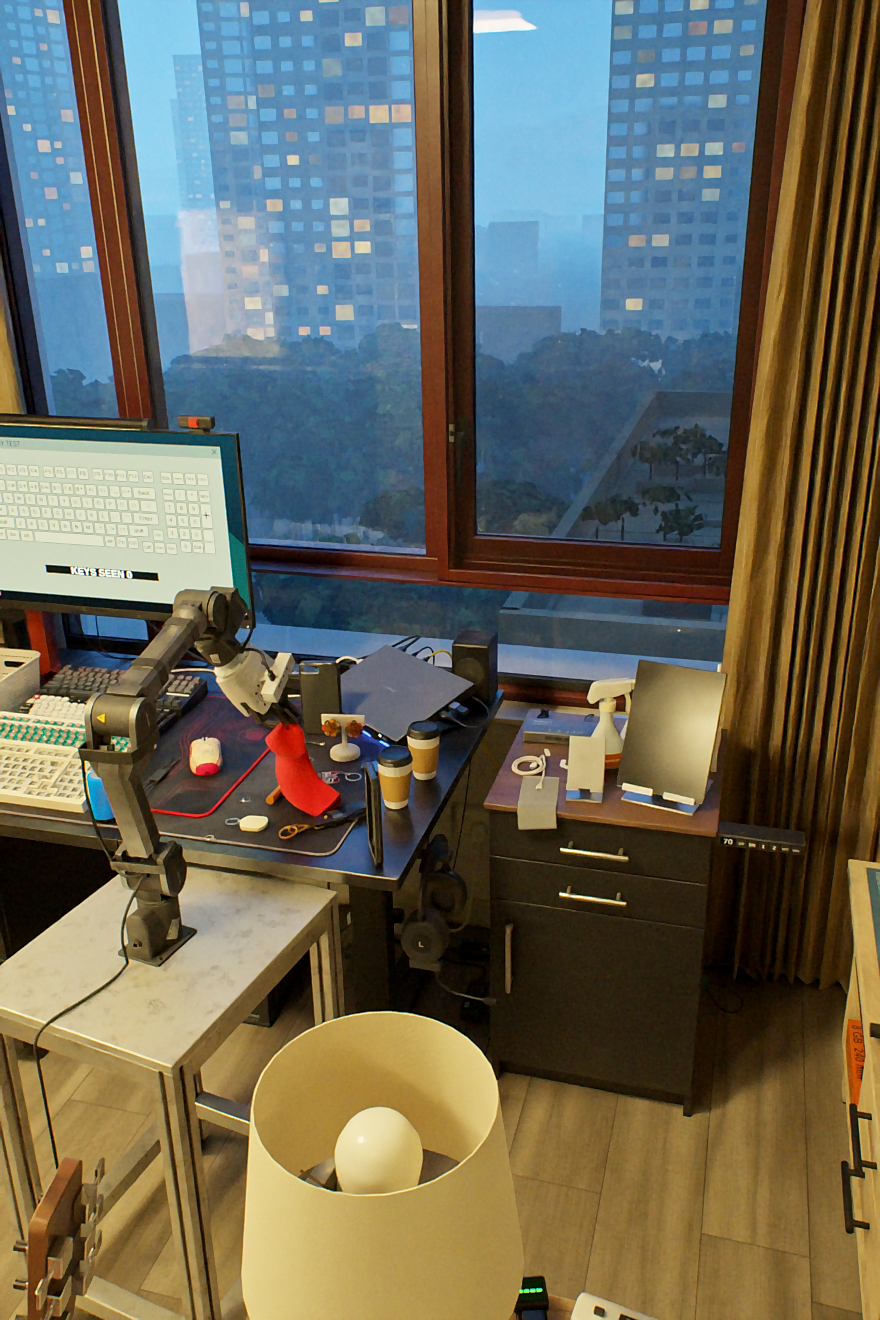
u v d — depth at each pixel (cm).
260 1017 262.0
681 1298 197.4
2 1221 215.3
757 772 251.6
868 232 208.4
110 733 160.3
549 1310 94.6
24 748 222.3
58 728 231.7
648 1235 209.0
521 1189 219.0
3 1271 205.5
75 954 176.9
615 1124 233.6
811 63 198.2
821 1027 259.4
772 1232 209.3
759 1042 255.2
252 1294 75.5
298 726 200.8
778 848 203.5
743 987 272.7
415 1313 70.4
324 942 191.2
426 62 224.3
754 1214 213.0
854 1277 200.8
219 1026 163.5
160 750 230.6
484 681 245.1
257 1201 73.0
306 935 183.7
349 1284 69.5
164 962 174.4
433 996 271.7
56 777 213.5
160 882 171.8
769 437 224.8
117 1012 164.0
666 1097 238.5
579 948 224.7
